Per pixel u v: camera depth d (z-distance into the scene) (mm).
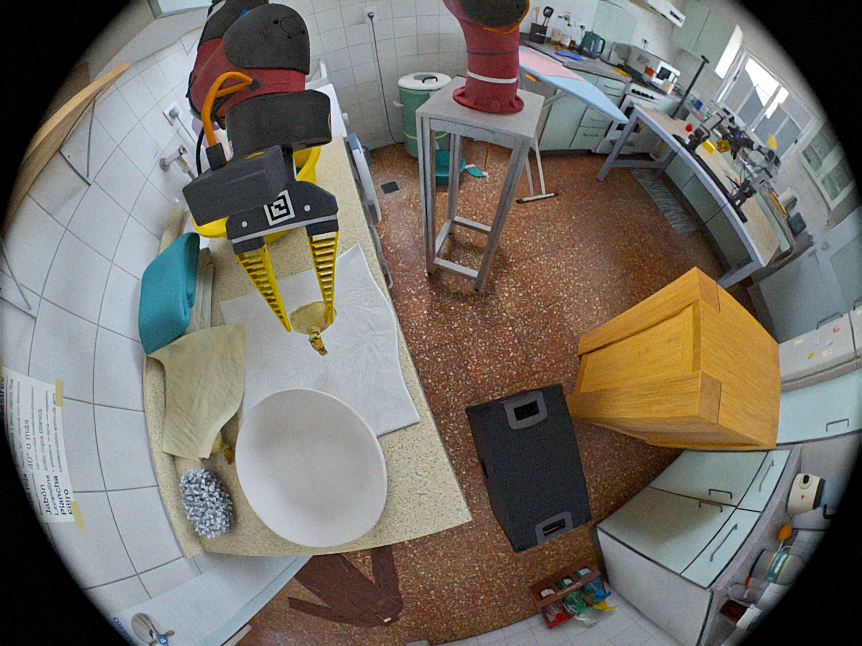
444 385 1199
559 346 1254
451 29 956
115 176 209
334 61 980
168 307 285
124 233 272
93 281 187
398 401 336
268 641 551
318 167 494
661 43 800
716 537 296
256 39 89
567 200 1590
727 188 753
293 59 124
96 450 123
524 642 558
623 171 1772
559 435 728
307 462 297
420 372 1219
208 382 338
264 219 206
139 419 252
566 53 904
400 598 819
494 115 517
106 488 109
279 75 126
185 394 328
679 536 445
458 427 1136
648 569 441
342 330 369
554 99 959
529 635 599
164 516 202
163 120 332
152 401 286
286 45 109
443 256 1422
